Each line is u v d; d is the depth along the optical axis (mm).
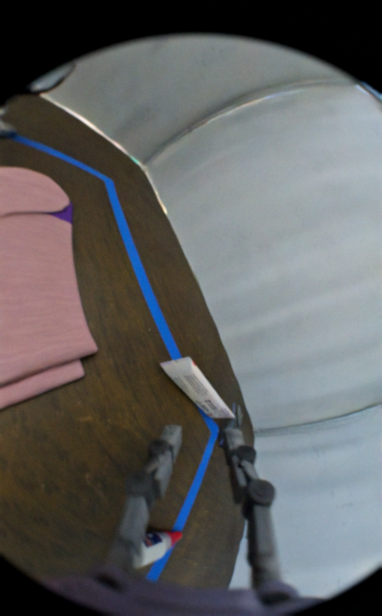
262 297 309
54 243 66
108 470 61
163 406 131
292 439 334
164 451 59
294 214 218
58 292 67
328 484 151
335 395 281
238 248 302
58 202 65
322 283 241
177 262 285
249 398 406
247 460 52
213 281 355
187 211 314
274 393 368
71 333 69
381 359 204
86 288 95
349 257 192
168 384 149
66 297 73
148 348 141
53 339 57
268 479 253
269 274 289
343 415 283
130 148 209
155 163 286
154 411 119
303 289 265
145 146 221
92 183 109
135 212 191
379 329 192
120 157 185
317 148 116
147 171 305
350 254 189
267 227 255
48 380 50
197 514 93
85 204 100
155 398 126
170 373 145
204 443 164
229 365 380
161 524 60
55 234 67
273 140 152
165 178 301
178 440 76
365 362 231
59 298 68
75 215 89
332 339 261
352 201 140
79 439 57
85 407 69
